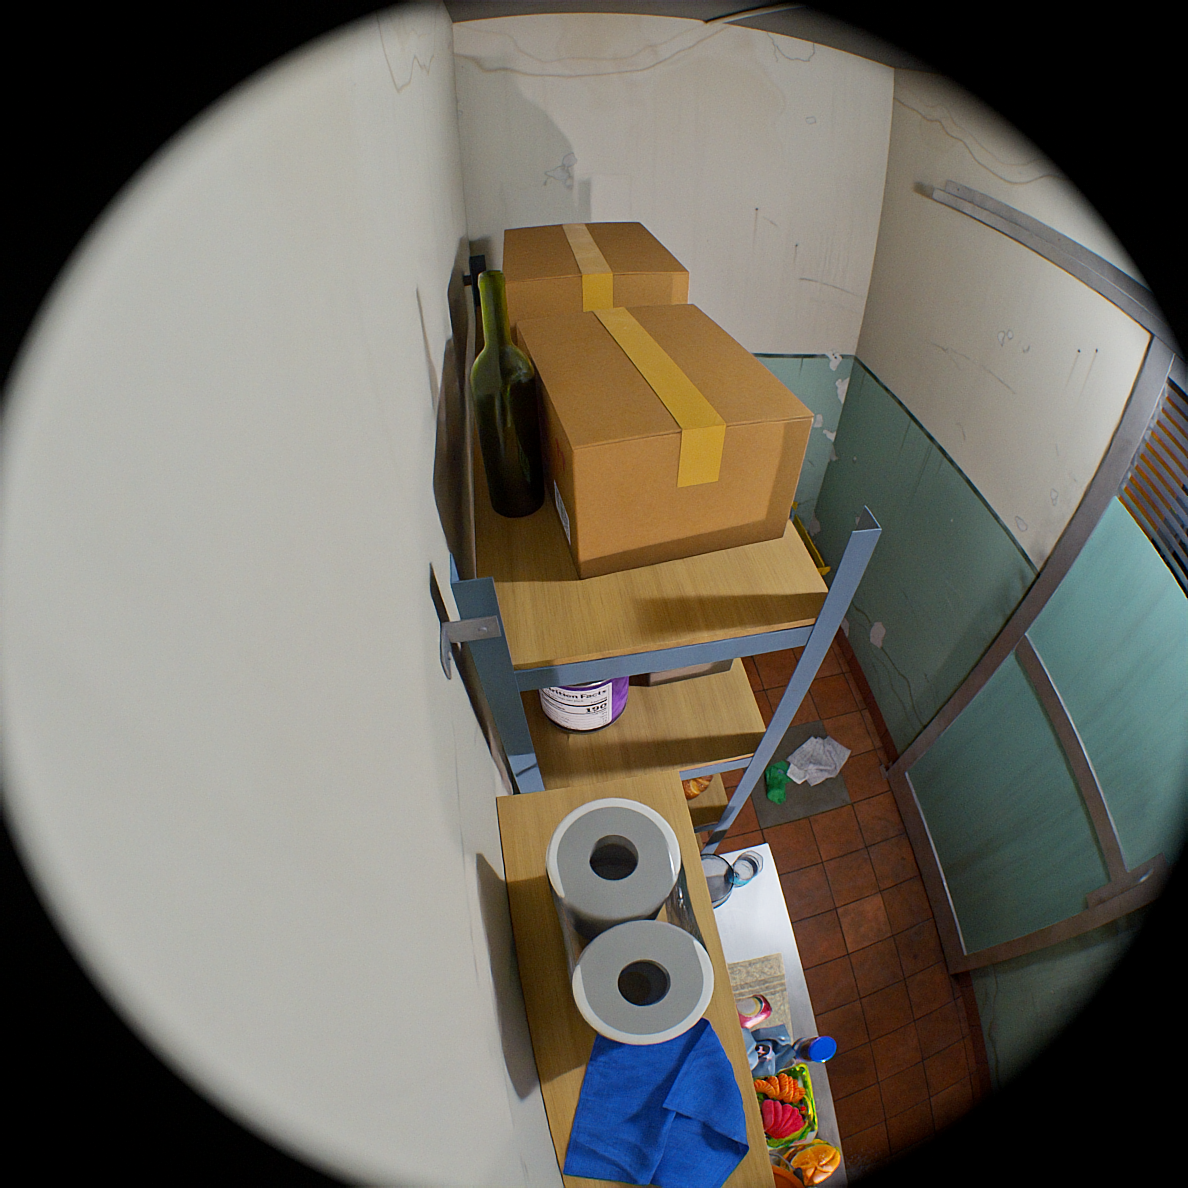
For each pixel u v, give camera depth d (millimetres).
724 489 632
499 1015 402
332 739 221
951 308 1372
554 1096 460
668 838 463
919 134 1118
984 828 1505
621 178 1408
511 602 663
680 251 1637
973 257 1178
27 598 62
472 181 1341
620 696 916
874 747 2280
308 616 217
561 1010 536
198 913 96
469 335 1294
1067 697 1142
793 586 673
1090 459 985
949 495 1644
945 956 1615
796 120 1247
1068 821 1097
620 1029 355
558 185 1402
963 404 1463
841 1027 1515
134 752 91
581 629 637
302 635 208
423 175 581
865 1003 1565
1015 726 1374
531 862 660
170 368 114
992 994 1309
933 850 1798
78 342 71
